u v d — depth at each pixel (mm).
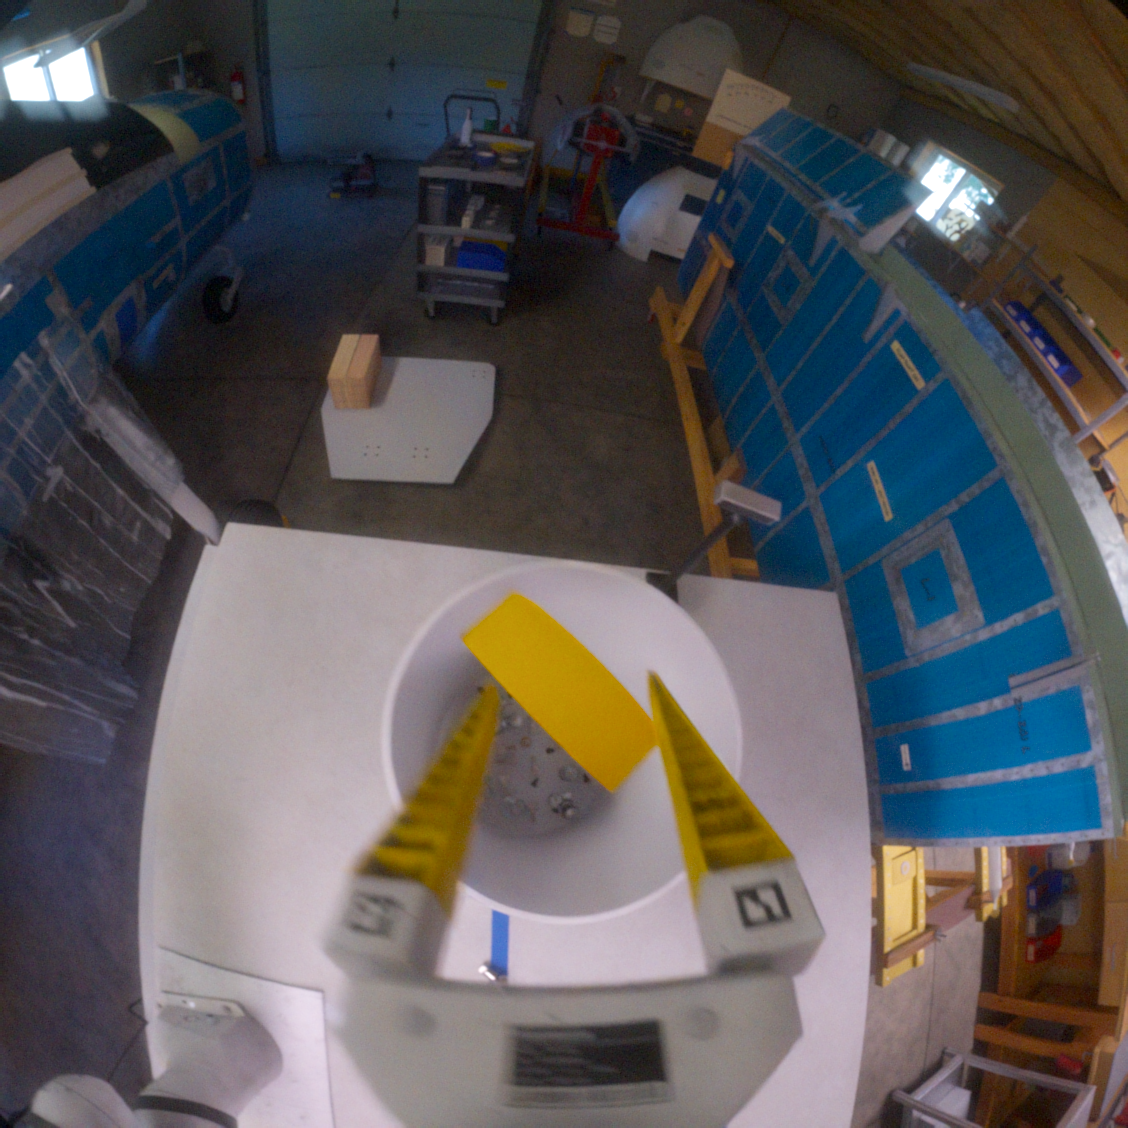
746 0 1773
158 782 477
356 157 2456
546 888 342
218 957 389
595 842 474
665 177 2592
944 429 754
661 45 2252
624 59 1804
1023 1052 808
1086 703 416
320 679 619
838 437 1104
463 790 131
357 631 665
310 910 469
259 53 1847
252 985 381
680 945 556
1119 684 396
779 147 1272
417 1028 52
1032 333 1620
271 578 662
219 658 585
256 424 1657
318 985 418
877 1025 1080
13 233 312
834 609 911
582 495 1868
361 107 2693
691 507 1983
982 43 639
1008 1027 902
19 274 372
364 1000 58
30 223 342
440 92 2699
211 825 477
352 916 81
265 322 1935
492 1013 57
